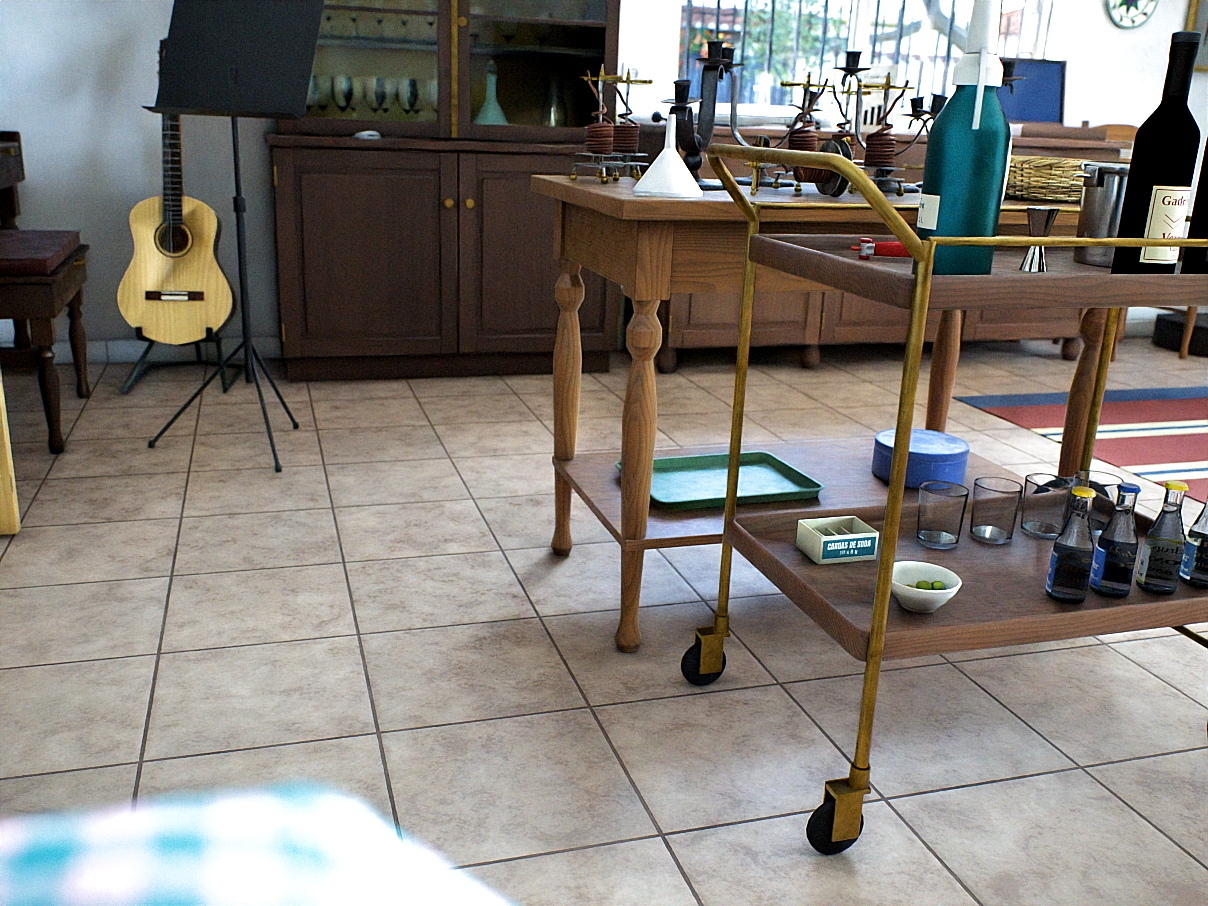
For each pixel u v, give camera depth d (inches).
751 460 92.04
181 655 74.17
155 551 91.04
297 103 105.98
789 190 79.51
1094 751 66.96
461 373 154.46
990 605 60.34
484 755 64.03
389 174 142.15
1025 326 175.83
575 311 87.38
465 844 56.20
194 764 62.06
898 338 169.64
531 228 149.45
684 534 75.55
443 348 150.86
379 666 73.75
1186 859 57.25
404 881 8.38
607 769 63.13
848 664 76.56
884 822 59.32
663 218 65.95
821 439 131.08
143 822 7.94
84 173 147.36
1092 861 56.80
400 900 8.12
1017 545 69.26
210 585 85.06
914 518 73.02
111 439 120.34
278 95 106.89
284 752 63.55
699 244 69.12
